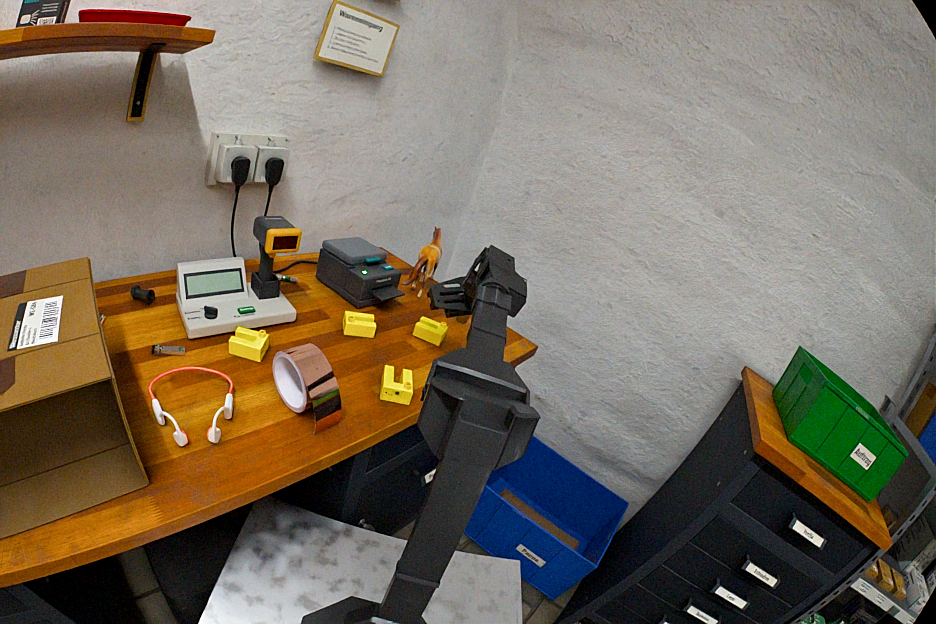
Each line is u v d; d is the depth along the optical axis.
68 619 0.207
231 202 0.838
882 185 0.476
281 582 0.430
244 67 0.662
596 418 1.381
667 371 1.180
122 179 0.579
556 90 1.217
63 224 0.499
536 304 1.487
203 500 0.351
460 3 0.959
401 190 1.269
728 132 0.845
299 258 1.014
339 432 0.534
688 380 1.131
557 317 1.430
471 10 1.006
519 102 1.341
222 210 0.830
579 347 1.387
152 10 0.413
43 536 0.186
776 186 0.798
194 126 0.656
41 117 0.348
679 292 1.116
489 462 0.289
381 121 1.049
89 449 0.314
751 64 0.652
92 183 0.521
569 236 1.352
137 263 0.703
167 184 0.678
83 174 0.493
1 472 0.195
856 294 0.659
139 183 0.619
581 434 1.428
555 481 1.450
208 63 0.591
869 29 0.241
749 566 0.528
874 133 0.427
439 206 1.472
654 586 0.730
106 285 0.604
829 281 0.733
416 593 0.292
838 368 0.731
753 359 0.961
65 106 0.384
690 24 0.712
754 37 0.583
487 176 1.522
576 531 1.410
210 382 0.520
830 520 0.412
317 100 0.855
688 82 0.853
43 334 0.236
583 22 0.971
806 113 0.600
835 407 0.474
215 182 0.744
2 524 0.151
